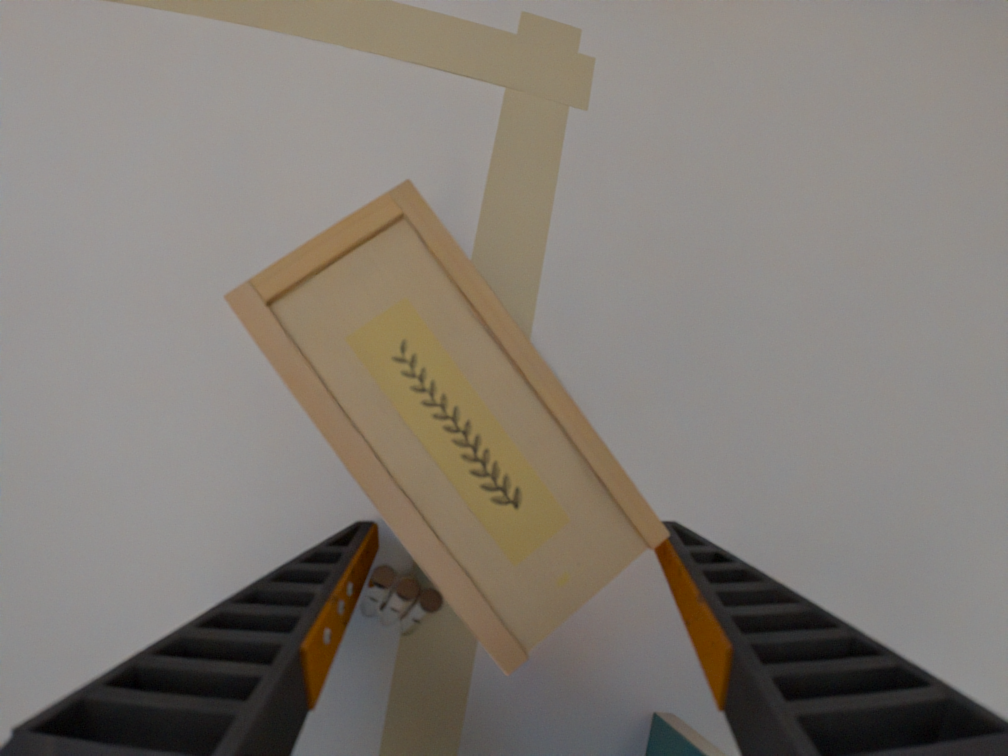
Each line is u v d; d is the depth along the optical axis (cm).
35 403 15.2
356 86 18.2
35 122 16.1
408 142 18.4
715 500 19.0
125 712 8.1
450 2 19.3
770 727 8.0
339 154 17.9
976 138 24.0
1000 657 20.8
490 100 19.1
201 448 16.1
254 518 16.1
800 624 10.8
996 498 21.6
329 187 17.7
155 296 16.3
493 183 18.7
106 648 14.9
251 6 17.8
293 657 9.6
